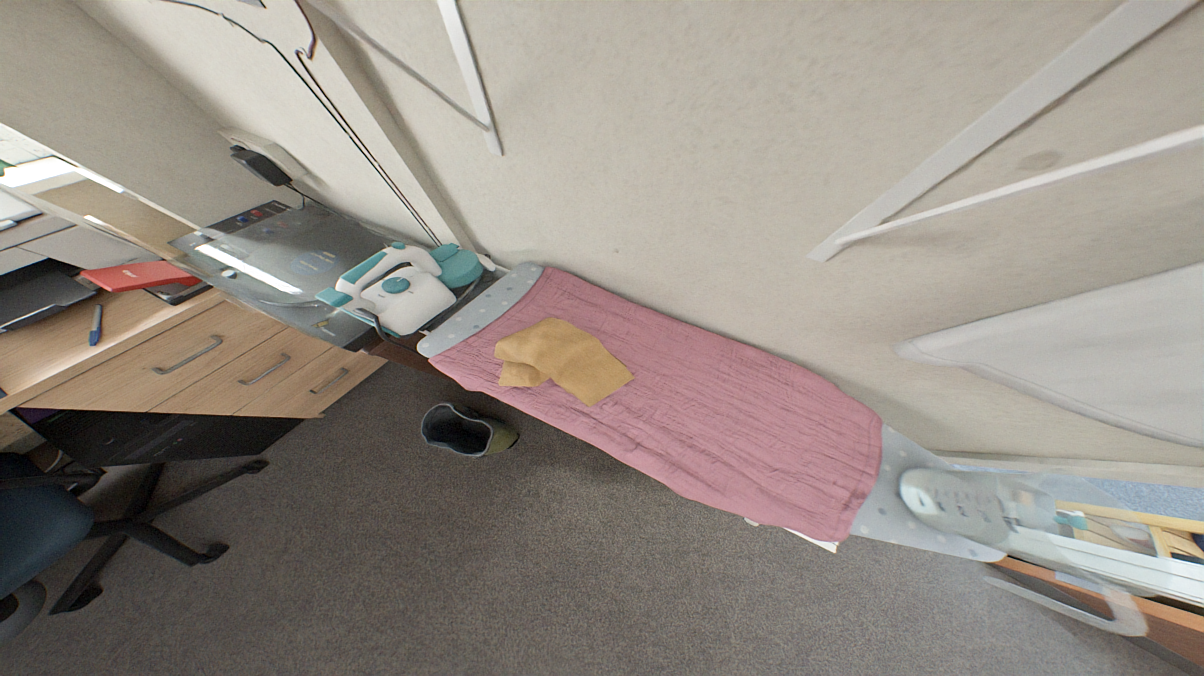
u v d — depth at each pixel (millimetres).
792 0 172
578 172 360
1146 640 877
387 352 663
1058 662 929
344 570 923
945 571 1039
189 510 976
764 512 373
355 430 1148
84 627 818
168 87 580
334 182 672
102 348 564
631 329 522
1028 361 267
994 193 137
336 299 383
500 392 435
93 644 803
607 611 916
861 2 162
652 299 562
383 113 406
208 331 686
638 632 896
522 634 875
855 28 171
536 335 458
